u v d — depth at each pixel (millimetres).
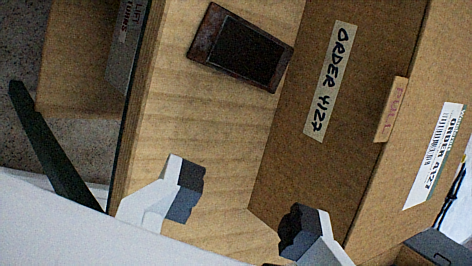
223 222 350
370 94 265
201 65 270
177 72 261
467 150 2721
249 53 283
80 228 94
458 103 319
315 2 298
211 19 254
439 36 248
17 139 748
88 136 850
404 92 244
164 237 105
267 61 297
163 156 281
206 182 317
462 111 334
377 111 261
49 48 559
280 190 330
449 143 341
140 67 259
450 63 276
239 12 272
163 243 103
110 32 611
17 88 661
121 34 590
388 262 2192
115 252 93
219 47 265
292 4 298
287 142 324
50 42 557
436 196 380
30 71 715
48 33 549
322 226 152
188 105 277
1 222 84
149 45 250
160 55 248
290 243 152
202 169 148
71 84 605
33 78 724
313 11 300
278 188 332
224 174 326
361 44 269
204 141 299
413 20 237
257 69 294
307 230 146
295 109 317
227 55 272
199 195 138
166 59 252
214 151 309
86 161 870
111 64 615
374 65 261
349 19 275
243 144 326
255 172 349
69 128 814
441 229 3150
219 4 259
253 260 405
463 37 277
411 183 314
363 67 268
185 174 142
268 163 340
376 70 260
